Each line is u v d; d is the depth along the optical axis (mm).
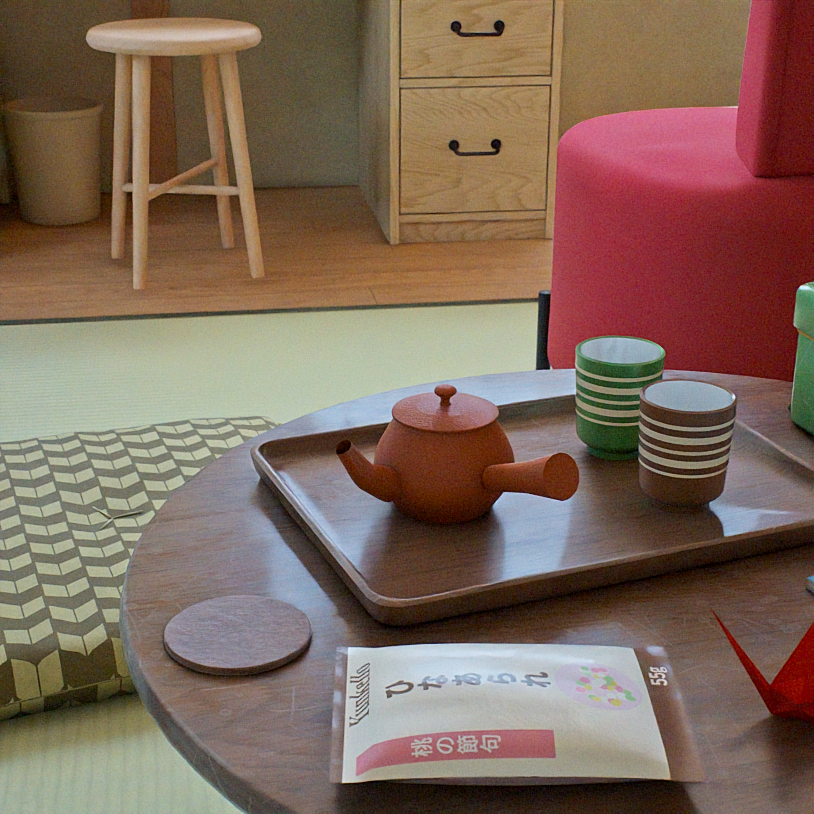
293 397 2219
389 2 2852
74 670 1424
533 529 1037
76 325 2530
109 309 2612
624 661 835
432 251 2971
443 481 1014
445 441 1016
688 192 1577
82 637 1445
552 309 1889
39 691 1410
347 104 3432
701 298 1583
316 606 949
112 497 1732
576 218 1747
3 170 3288
